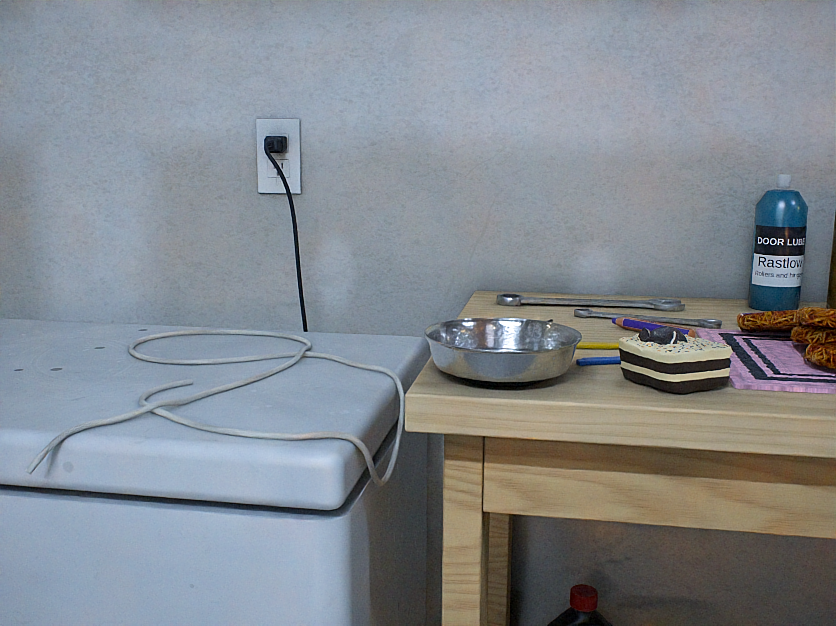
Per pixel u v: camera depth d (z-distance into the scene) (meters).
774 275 1.153
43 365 1.060
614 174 1.263
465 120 1.286
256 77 1.329
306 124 1.329
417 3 1.267
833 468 0.756
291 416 0.866
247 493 0.780
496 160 1.289
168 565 0.812
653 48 1.222
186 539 0.804
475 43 1.263
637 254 1.279
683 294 1.278
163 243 1.406
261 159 1.346
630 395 0.769
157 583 0.818
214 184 1.373
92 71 1.373
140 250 1.416
